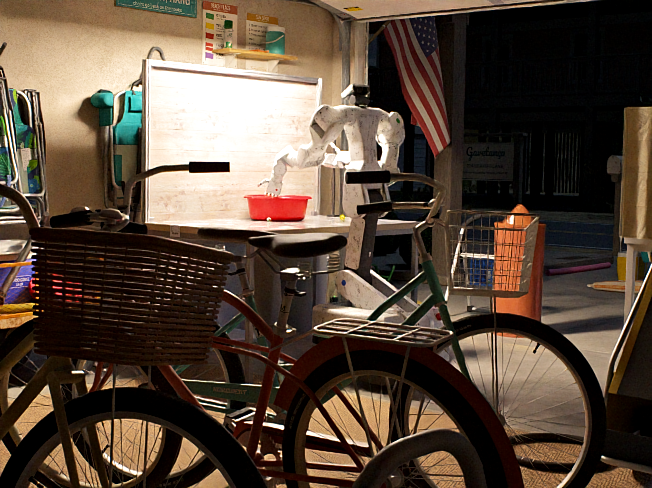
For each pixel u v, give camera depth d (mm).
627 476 3651
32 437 2070
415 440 1781
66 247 1900
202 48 6348
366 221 5218
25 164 5301
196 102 5650
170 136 5525
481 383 5220
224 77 5797
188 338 2041
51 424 2058
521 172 13032
